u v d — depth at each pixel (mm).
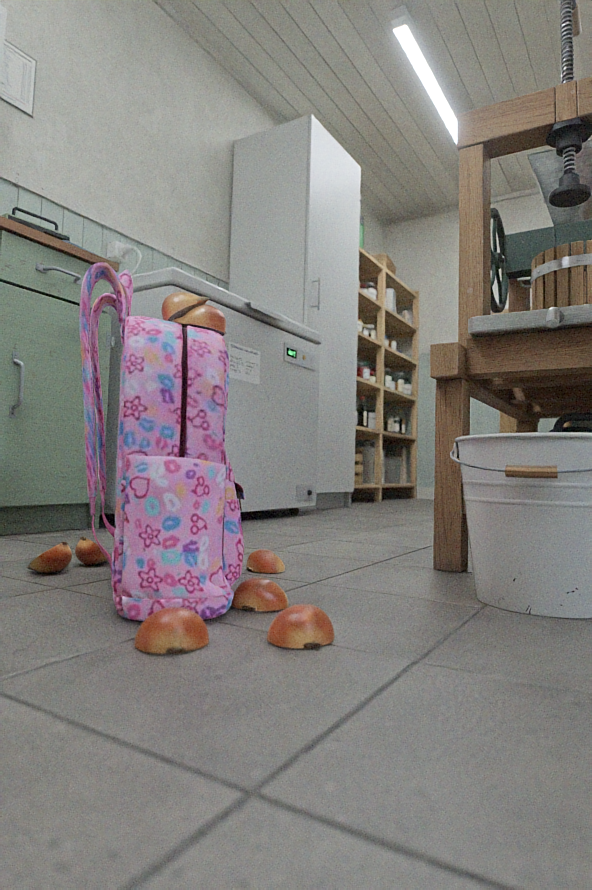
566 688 531
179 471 741
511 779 367
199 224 2864
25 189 2042
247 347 2162
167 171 2668
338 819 321
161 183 2634
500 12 2635
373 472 4102
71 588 912
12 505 1537
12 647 609
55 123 2148
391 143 3756
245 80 3166
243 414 2140
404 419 4612
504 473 827
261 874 275
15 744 396
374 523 2255
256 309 2150
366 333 3876
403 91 3230
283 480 2378
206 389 789
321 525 2112
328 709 474
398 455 4604
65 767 368
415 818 323
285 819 320
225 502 804
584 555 791
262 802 337
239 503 829
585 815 328
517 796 347
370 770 376
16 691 490
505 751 406
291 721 449
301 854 290
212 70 2949
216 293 1999
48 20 2115
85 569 1086
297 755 398
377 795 346
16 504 1547
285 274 2859
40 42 2087
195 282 1904
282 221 2887
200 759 385
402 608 840
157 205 2613
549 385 1294
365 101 3330
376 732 433
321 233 2913
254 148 3008
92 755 385
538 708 483
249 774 368
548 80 3090
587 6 2576
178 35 2727
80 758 380
